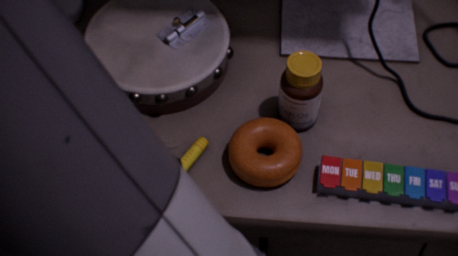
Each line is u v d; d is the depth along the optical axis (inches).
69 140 10.44
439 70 38.19
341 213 32.91
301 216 32.82
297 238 35.69
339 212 32.94
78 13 39.70
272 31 39.80
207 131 35.65
